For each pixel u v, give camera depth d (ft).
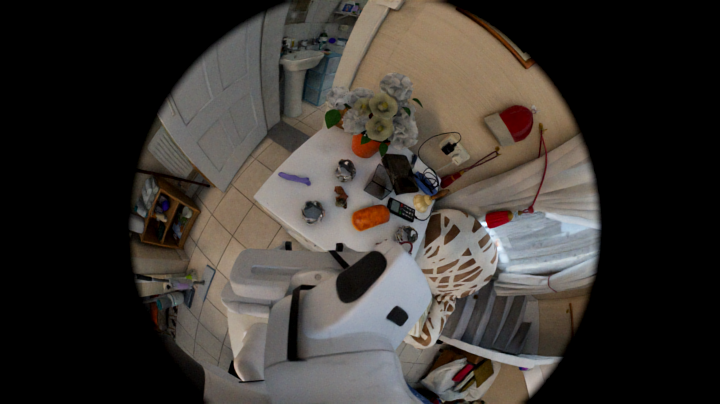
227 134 2.219
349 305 0.208
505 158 1.456
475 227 2.093
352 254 0.631
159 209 1.134
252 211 3.577
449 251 2.203
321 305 0.224
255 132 3.338
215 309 2.484
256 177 3.754
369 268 0.251
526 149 1.063
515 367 2.055
